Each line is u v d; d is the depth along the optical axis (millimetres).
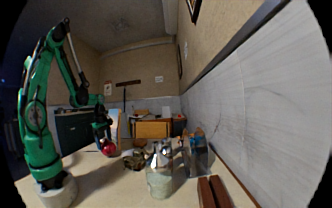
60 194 56
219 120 346
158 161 165
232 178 176
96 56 2290
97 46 2102
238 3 110
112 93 2506
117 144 418
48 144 86
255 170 124
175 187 196
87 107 2010
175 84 2386
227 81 266
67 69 160
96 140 296
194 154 348
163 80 2403
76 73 1588
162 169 160
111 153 329
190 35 637
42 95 88
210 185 160
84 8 775
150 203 146
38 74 71
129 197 157
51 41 84
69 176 118
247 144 172
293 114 53
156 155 173
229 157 253
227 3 146
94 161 286
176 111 2397
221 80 307
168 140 338
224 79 284
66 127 982
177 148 429
